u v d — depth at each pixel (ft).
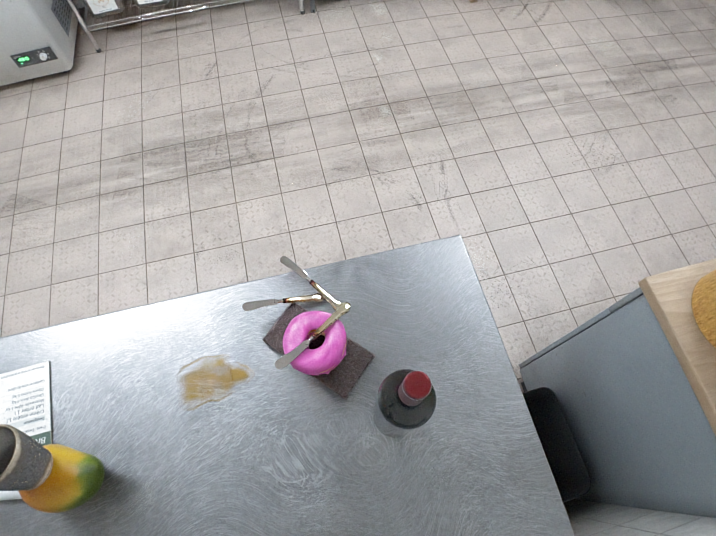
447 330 2.533
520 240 6.140
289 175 6.608
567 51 7.838
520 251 6.066
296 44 7.868
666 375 2.756
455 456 2.244
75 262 5.990
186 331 2.528
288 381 2.409
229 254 6.042
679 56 7.854
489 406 2.351
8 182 6.587
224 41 7.919
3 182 6.589
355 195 6.454
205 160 6.735
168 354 2.469
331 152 6.794
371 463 2.231
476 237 6.159
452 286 2.649
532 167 6.685
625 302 3.029
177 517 2.116
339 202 6.402
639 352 2.978
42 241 6.134
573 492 3.901
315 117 7.103
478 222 6.263
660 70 7.671
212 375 2.419
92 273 5.918
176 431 2.292
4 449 1.899
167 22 8.183
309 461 2.234
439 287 2.647
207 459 2.235
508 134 6.963
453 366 2.444
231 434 2.289
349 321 2.556
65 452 2.053
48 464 1.928
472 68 7.609
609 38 8.024
